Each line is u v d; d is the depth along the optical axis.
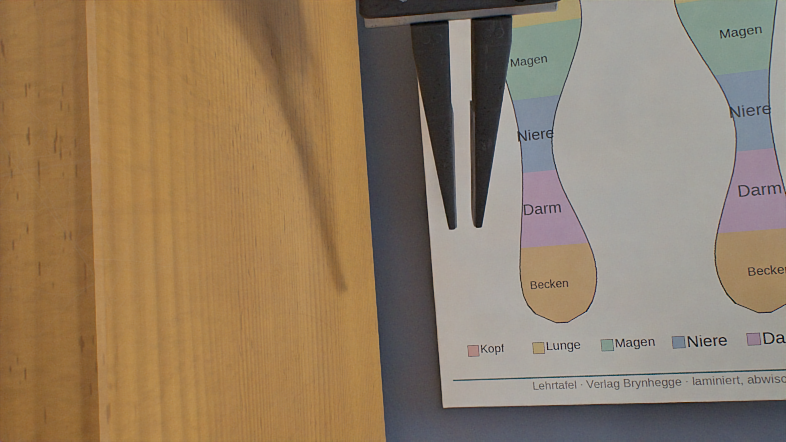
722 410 0.439
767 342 0.417
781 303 0.417
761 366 0.417
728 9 0.436
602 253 0.444
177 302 0.192
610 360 0.438
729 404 0.438
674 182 0.436
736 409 0.437
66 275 0.159
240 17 0.261
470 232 0.465
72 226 0.160
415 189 0.497
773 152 0.424
